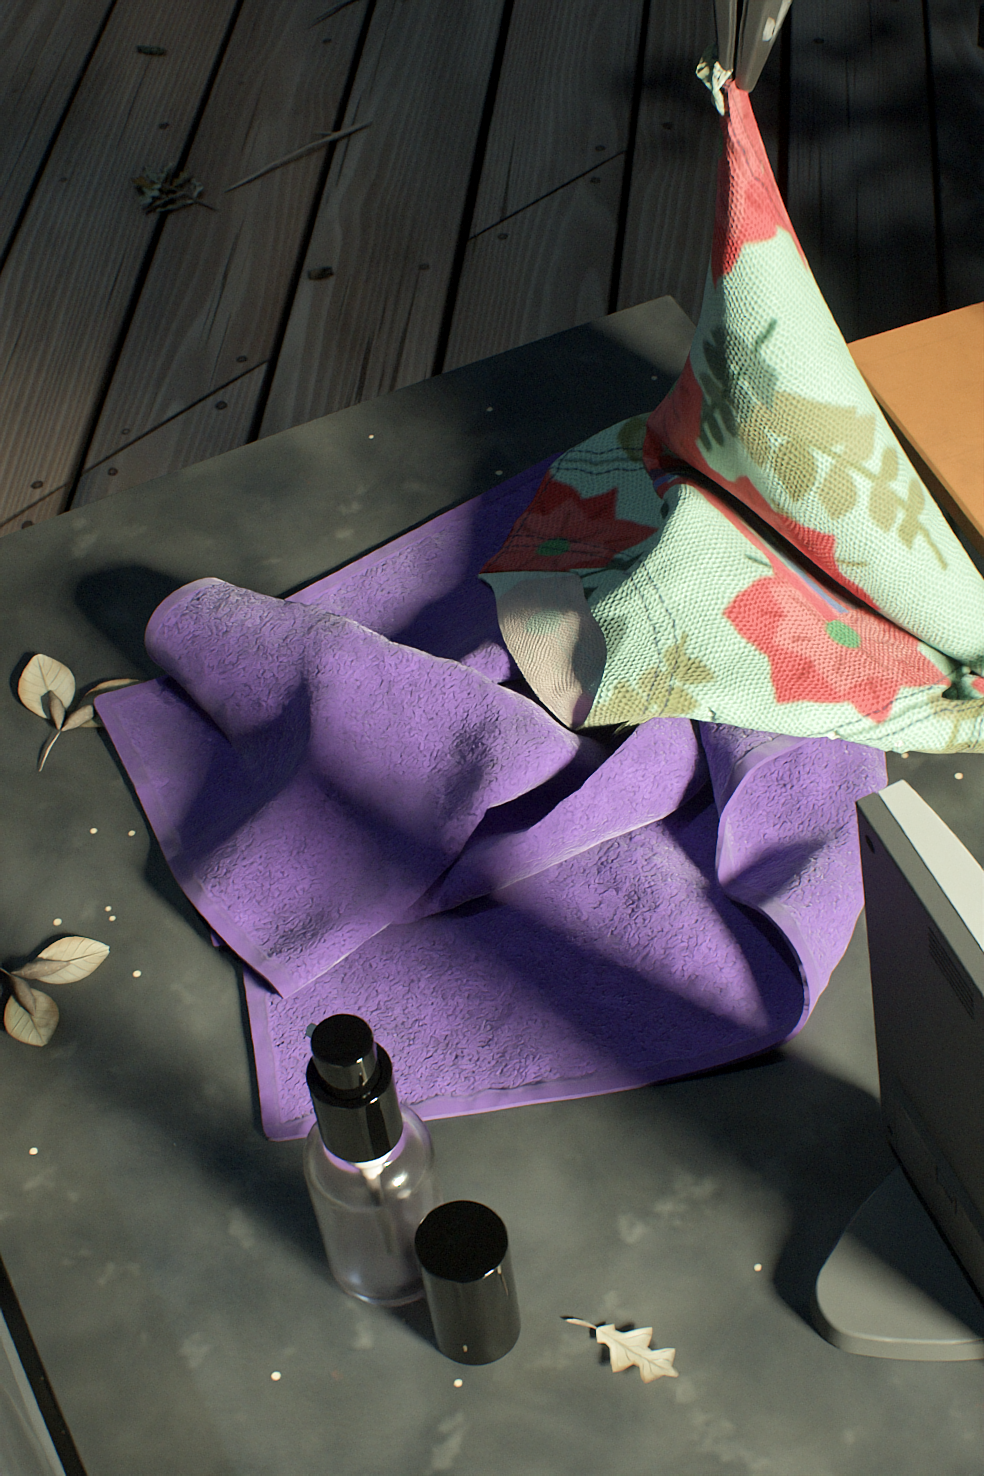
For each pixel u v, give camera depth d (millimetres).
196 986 684
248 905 687
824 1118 641
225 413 2218
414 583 777
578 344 851
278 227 2397
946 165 2395
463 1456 585
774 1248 617
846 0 2610
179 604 745
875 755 711
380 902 683
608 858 699
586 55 2563
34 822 727
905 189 2372
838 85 2499
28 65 2643
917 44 2544
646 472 795
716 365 661
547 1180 635
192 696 738
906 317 2242
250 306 2317
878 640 716
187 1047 671
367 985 678
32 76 2627
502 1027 666
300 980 672
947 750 705
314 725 705
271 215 2411
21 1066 670
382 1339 608
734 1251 617
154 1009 680
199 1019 677
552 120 2485
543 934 684
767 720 689
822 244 2321
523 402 833
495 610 753
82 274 2374
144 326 2311
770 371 650
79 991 685
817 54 2540
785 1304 606
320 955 675
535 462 813
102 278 2367
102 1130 654
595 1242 622
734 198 615
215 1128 653
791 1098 646
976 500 821
